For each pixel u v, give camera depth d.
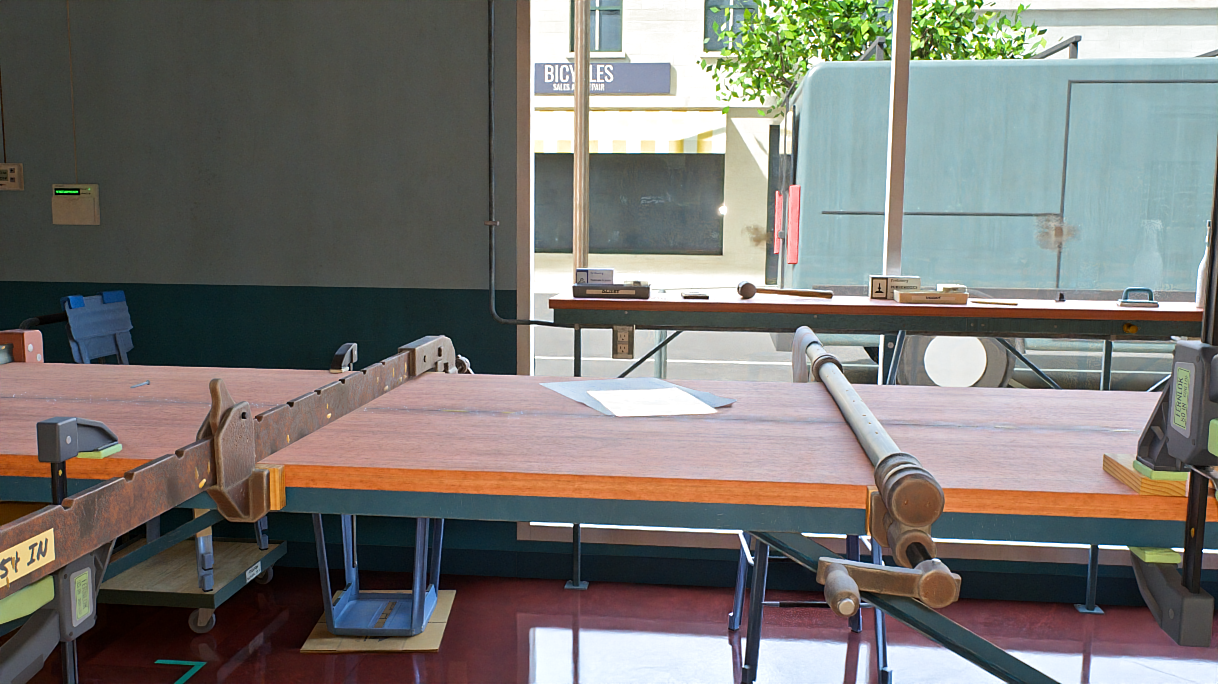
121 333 3.681
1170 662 3.237
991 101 7.173
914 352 7.411
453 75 3.734
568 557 3.902
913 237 7.336
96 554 1.197
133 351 3.988
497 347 3.837
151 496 0.966
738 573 3.397
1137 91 7.067
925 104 7.220
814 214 7.388
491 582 3.876
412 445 1.283
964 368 7.379
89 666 3.133
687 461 1.215
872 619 3.558
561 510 1.164
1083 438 1.363
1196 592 1.007
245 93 3.821
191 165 3.875
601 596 3.746
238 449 1.121
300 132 3.817
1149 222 7.161
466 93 3.737
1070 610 3.657
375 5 3.733
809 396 1.656
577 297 3.497
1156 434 1.072
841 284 7.427
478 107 3.739
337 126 3.800
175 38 3.824
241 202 3.872
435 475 1.166
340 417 1.449
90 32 3.854
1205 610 1.001
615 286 3.479
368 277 3.856
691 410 1.522
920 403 1.604
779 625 3.498
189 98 3.845
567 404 1.567
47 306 4.002
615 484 1.146
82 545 0.862
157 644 3.295
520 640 3.355
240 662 3.171
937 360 7.392
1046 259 7.261
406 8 3.723
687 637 3.392
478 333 3.839
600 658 3.226
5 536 0.768
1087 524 1.106
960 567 3.757
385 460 1.205
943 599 0.889
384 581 3.875
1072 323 3.307
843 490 1.121
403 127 3.776
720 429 1.397
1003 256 7.288
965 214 7.281
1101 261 7.224
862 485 1.118
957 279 7.340
